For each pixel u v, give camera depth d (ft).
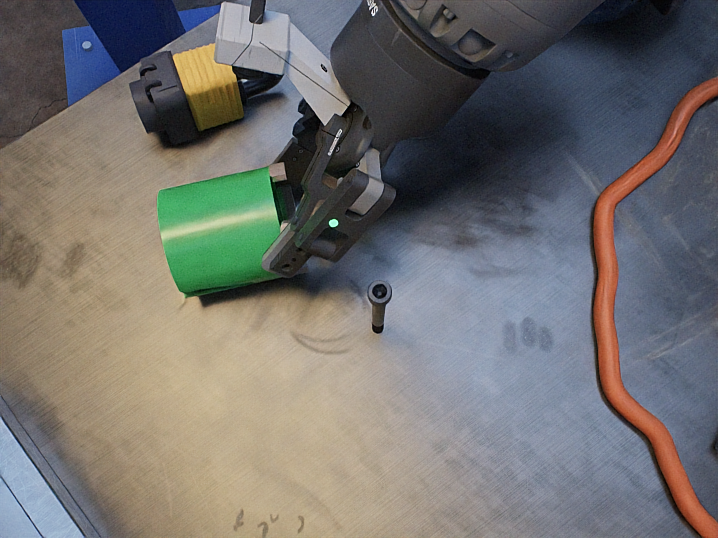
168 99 1.514
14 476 1.469
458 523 1.501
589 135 1.710
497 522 1.501
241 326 1.606
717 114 1.720
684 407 1.555
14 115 4.788
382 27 1.163
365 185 1.202
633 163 1.692
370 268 1.636
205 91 1.542
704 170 1.686
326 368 1.582
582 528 1.497
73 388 1.576
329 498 1.516
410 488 1.519
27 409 1.566
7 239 1.660
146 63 1.525
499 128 1.717
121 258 1.647
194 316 1.613
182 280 1.451
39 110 4.795
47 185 1.692
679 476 1.480
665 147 1.654
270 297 1.622
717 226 1.653
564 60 1.759
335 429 1.550
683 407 1.555
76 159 1.707
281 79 1.676
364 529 1.500
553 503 1.509
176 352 1.593
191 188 1.473
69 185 1.691
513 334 1.596
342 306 1.615
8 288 1.632
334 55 1.249
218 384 1.575
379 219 1.664
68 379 1.581
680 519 1.499
